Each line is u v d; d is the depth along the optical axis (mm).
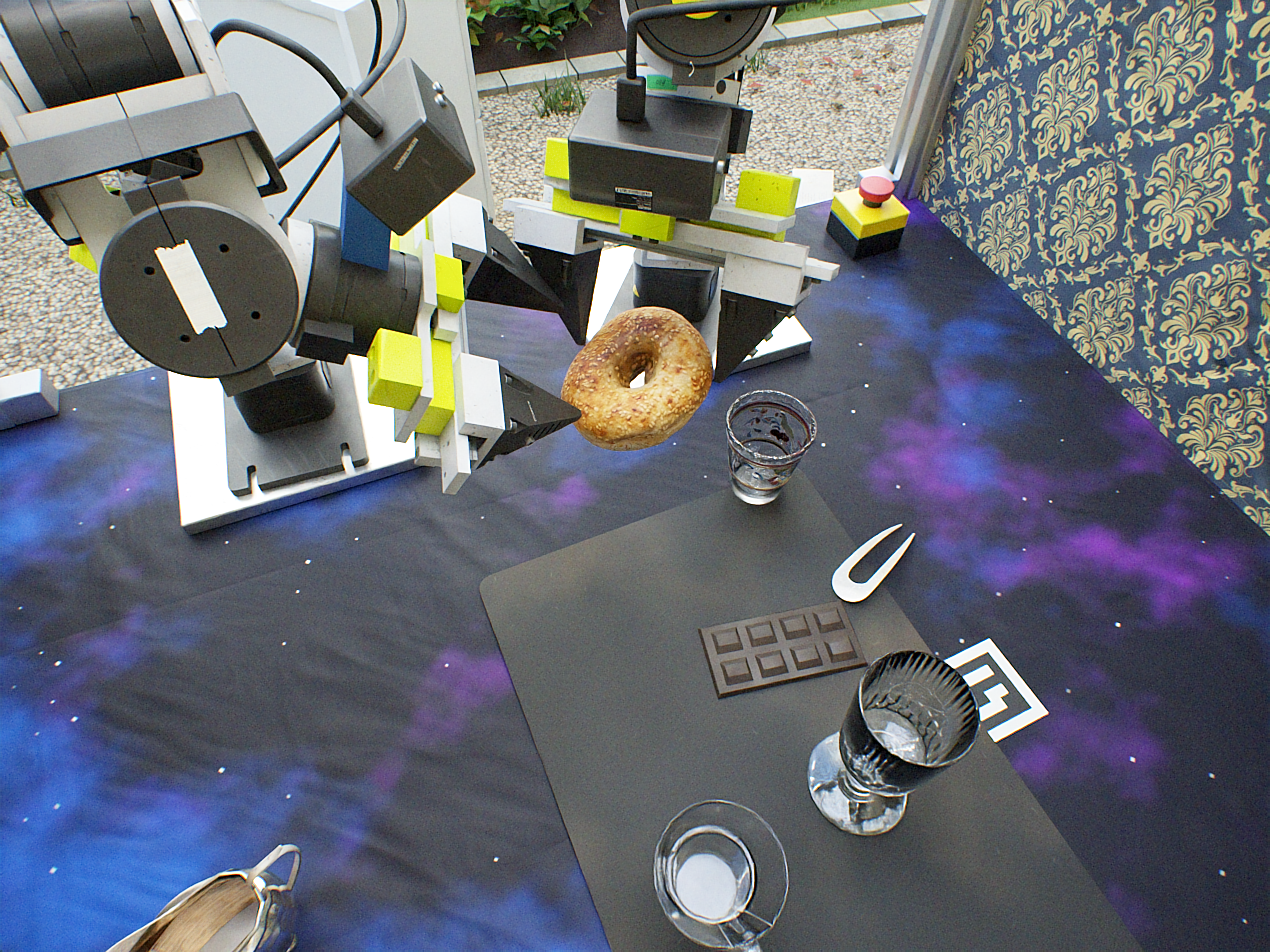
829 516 760
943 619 701
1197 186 724
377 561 727
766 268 426
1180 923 561
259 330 293
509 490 778
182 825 590
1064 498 782
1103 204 819
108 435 811
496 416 384
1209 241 728
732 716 641
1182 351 786
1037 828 594
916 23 3227
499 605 698
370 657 671
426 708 646
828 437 824
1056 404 857
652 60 376
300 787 607
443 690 655
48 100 305
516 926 554
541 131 2700
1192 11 683
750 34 327
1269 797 614
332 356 382
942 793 608
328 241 371
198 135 294
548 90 2864
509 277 461
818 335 916
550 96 2839
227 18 1760
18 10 293
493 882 570
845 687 658
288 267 291
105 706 643
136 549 731
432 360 393
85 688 651
